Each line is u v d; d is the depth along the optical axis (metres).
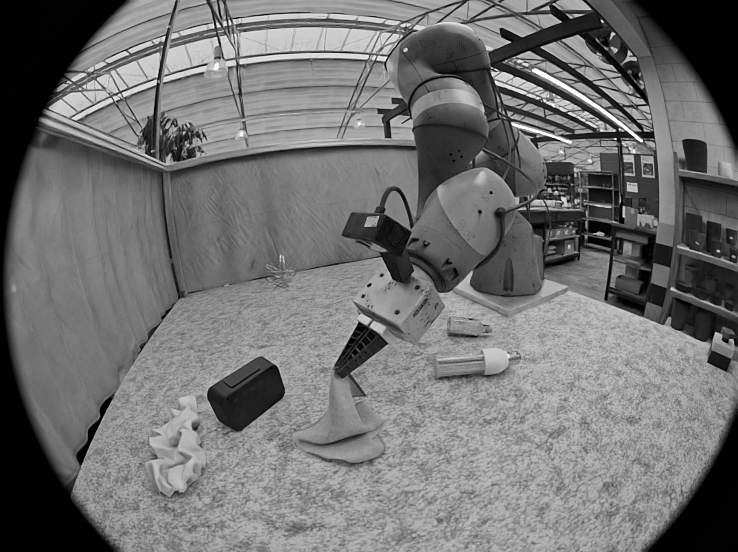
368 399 0.433
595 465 0.220
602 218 4.840
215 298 0.989
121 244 0.564
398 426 0.368
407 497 0.250
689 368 0.288
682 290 1.261
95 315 0.395
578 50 3.466
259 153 1.093
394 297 0.349
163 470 0.226
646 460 0.182
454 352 0.547
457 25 0.370
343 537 0.199
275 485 0.263
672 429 0.199
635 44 0.941
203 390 0.443
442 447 0.320
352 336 0.362
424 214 0.392
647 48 0.895
